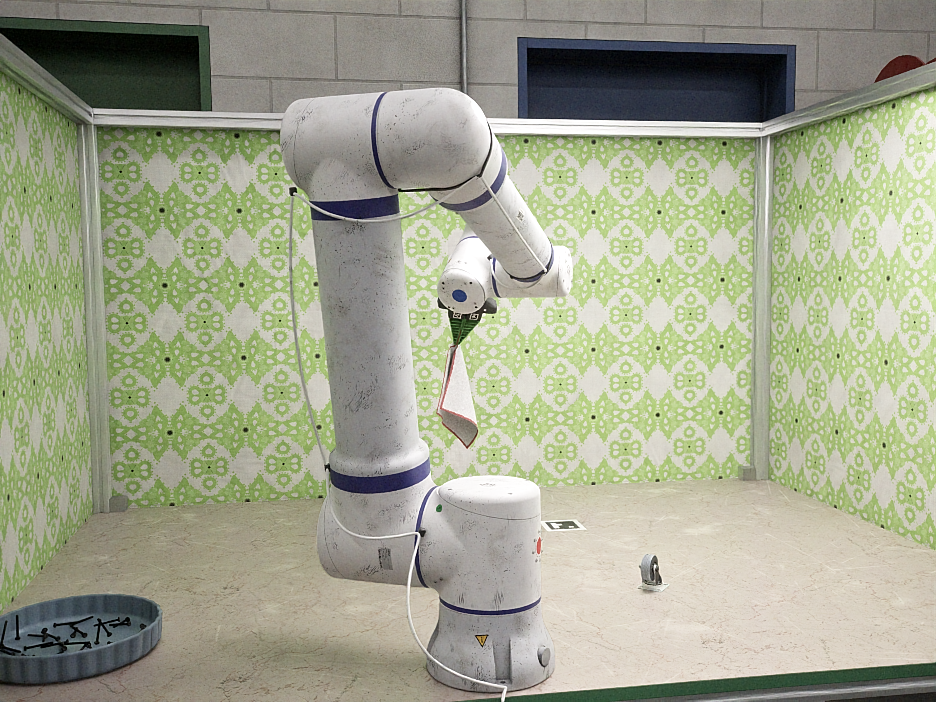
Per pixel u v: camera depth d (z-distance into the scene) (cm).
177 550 209.1
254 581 186.7
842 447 238.0
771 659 146.7
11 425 178.5
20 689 139.1
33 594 181.2
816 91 314.1
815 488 251.0
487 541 135.6
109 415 246.4
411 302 258.0
